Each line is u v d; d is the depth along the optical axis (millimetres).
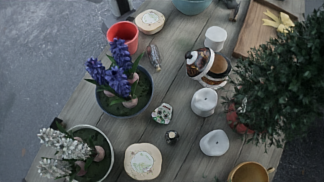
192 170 527
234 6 743
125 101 470
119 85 386
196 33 706
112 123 583
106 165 469
